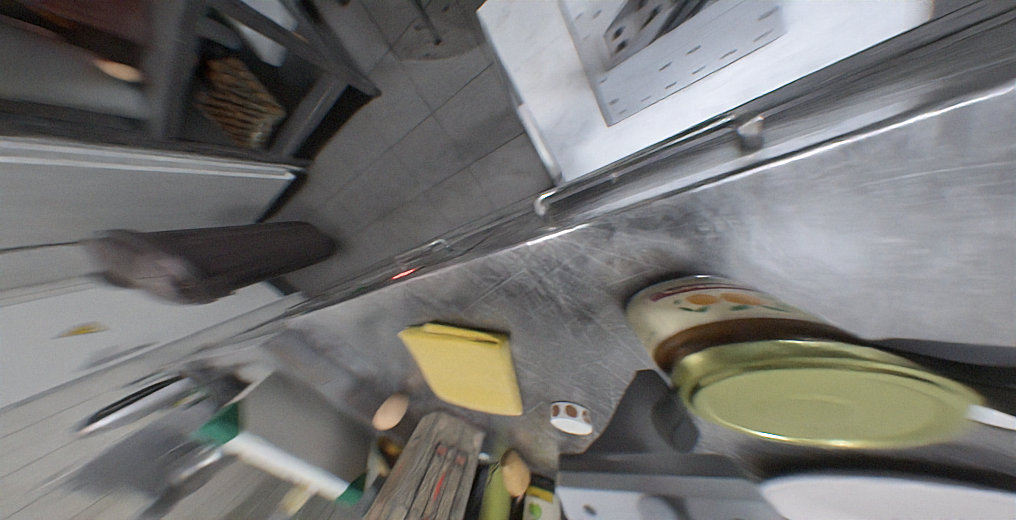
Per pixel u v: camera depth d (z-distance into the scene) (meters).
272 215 1.419
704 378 0.072
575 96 0.347
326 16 0.730
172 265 0.792
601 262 0.125
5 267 0.827
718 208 0.095
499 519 0.362
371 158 0.984
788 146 0.089
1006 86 0.061
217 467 0.776
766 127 0.274
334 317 0.263
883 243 0.086
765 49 0.271
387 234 1.227
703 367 0.071
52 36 0.513
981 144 0.067
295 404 0.340
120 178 0.656
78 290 1.120
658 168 0.335
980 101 0.063
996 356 0.053
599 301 0.141
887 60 0.487
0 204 0.583
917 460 0.142
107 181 0.648
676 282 0.110
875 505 0.170
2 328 0.928
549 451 0.317
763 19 0.255
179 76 0.511
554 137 0.386
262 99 0.747
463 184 0.933
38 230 0.720
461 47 0.679
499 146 0.810
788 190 0.085
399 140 0.902
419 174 0.963
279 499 0.644
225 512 0.678
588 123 0.361
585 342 0.166
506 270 0.147
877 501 0.166
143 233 0.827
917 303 0.094
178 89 0.536
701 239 0.104
